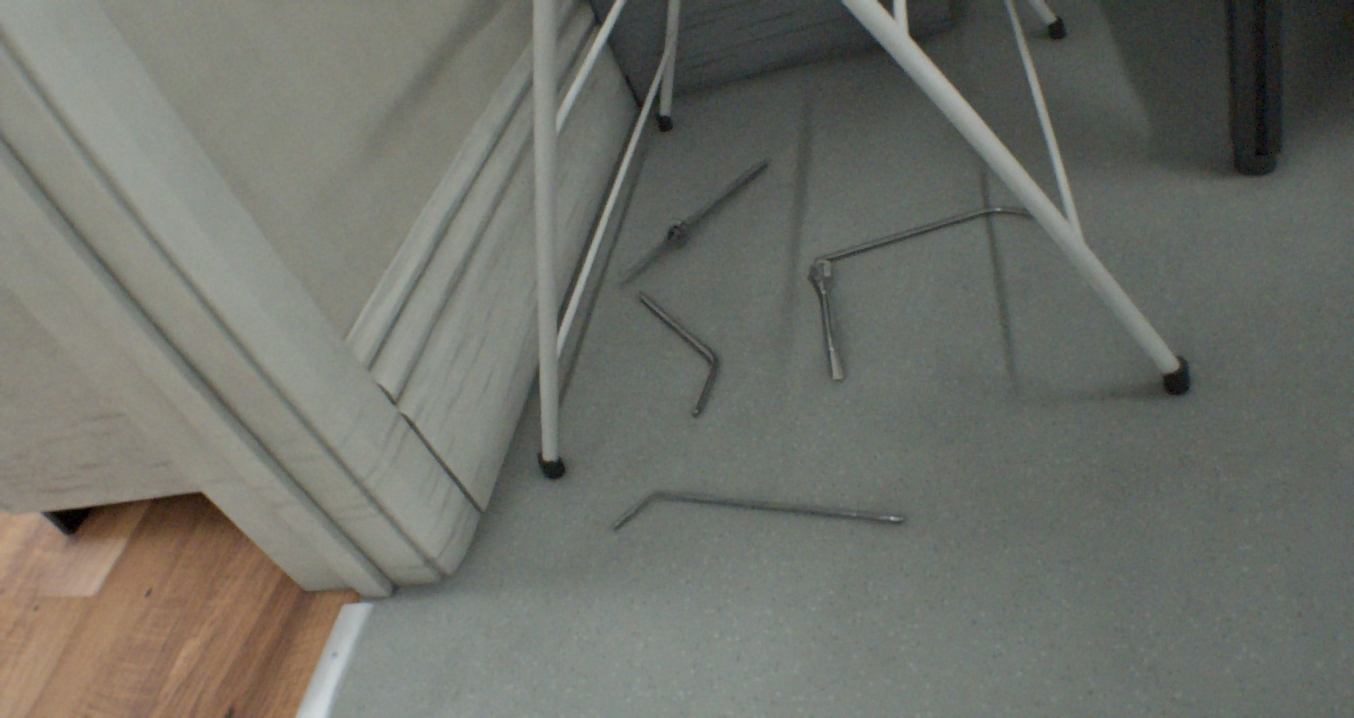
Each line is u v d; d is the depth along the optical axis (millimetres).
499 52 983
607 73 1210
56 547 1016
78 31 477
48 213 512
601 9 1196
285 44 668
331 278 687
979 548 603
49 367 771
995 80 1020
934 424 694
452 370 786
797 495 691
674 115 1234
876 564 623
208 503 962
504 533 771
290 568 778
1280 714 454
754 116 1152
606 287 986
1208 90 872
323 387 640
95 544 988
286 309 616
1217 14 968
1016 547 593
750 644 613
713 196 1045
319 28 708
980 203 867
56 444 859
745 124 1145
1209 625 506
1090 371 676
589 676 638
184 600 856
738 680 596
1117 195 807
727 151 1110
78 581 947
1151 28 991
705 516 708
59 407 812
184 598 858
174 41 565
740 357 828
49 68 462
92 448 852
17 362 774
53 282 566
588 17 1182
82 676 827
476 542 775
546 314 665
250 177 620
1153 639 514
